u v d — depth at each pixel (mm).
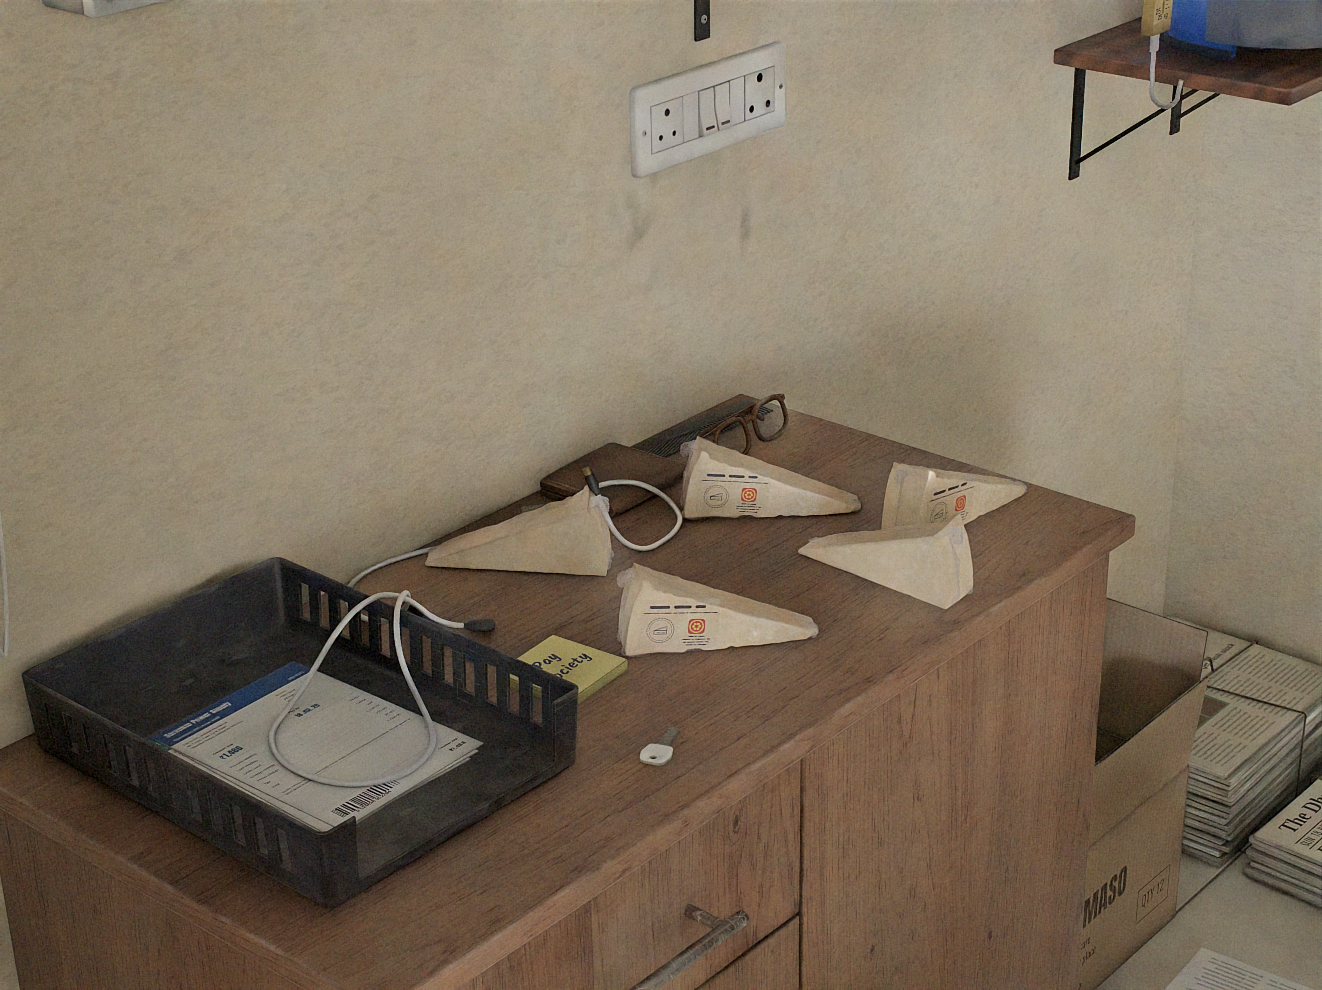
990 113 2588
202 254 1782
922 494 2018
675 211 2209
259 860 1593
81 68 1652
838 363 2492
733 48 2209
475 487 2097
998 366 2754
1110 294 2918
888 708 1870
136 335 1755
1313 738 3065
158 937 1654
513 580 1994
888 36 2398
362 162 1883
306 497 1938
